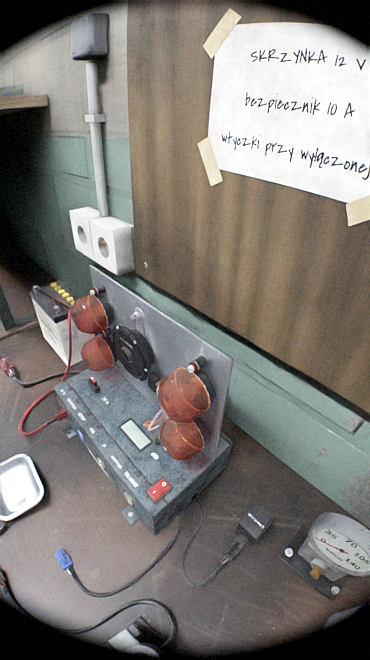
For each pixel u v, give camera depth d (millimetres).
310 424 393
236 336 431
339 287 272
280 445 458
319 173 242
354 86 191
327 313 292
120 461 375
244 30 225
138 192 437
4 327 721
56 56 474
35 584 303
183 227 396
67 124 540
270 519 365
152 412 441
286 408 415
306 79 213
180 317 518
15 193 967
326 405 359
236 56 244
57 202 721
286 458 460
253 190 297
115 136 450
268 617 290
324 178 240
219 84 270
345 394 313
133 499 355
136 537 363
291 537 368
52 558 332
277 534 371
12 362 612
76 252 751
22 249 1169
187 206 375
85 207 597
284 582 323
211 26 245
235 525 381
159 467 372
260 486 427
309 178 250
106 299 412
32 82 579
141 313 356
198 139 319
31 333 695
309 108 222
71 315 554
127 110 403
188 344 311
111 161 482
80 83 458
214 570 329
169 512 357
